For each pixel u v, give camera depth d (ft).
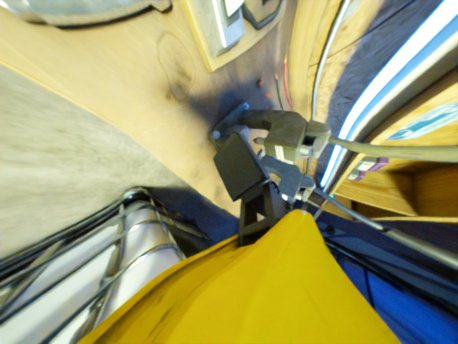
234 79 0.853
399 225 3.132
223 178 0.272
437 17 0.842
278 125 0.743
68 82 0.373
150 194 2.771
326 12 1.193
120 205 2.086
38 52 0.354
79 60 0.378
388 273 8.886
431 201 1.634
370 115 1.082
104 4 0.377
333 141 0.571
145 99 0.474
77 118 1.820
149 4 0.433
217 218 6.174
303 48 1.321
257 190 0.221
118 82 0.417
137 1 0.412
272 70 1.218
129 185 2.480
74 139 1.847
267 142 0.687
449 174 1.664
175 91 0.562
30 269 1.540
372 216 2.156
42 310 1.234
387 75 0.971
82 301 1.130
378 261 8.129
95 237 1.734
